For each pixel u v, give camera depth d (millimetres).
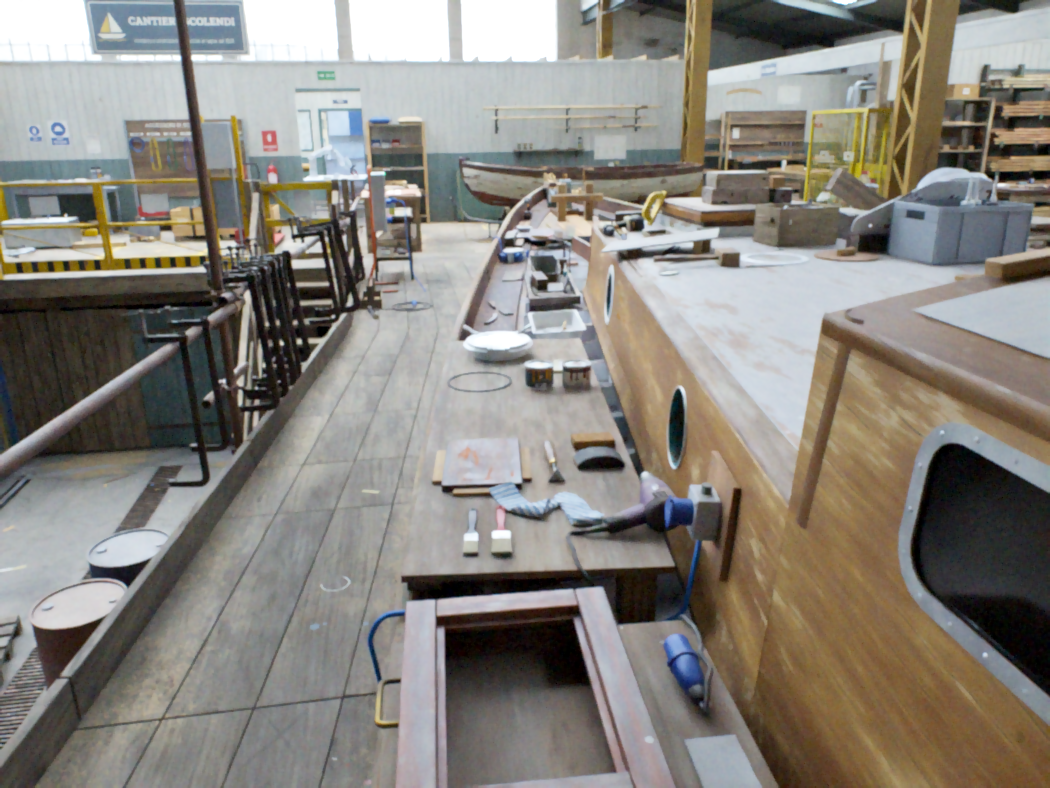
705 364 1916
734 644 1454
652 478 1879
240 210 9419
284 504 3535
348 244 9716
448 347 3270
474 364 3028
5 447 9970
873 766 997
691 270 3059
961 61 11516
